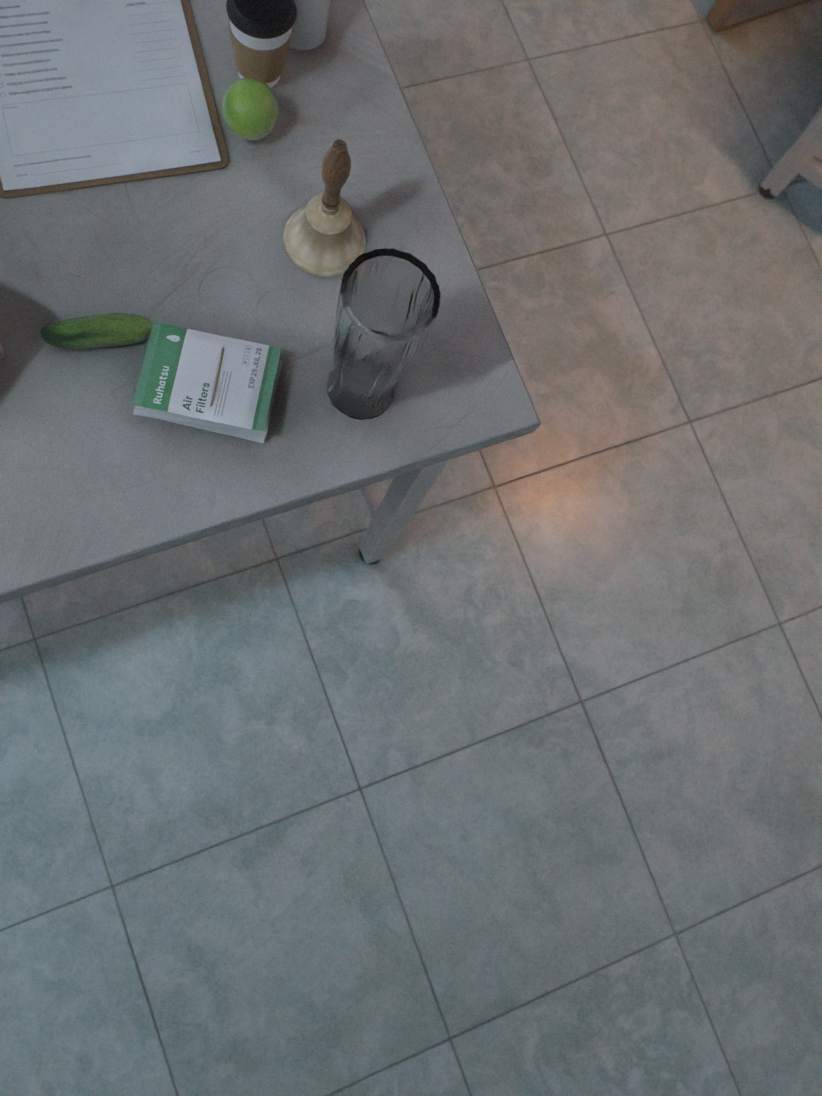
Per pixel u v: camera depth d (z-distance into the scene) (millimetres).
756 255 2040
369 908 1625
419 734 1704
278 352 979
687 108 2099
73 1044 1512
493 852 1677
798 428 1961
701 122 2096
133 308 1000
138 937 1561
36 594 1658
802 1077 1671
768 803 1773
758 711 1810
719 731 1790
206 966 1567
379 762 1682
